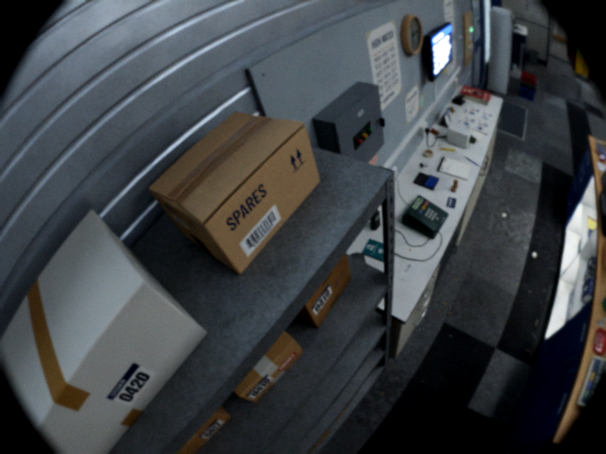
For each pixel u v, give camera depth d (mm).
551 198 2394
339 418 1701
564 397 827
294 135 519
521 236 2272
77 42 364
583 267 1432
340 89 1056
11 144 336
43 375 275
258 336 456
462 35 2168
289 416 742
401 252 1511
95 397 310
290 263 528
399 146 1680
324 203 596
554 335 1396
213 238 456
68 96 408
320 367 818
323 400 1082
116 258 381
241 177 465
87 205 540
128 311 333
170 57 554
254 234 529
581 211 1783
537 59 4168
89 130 484
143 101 556
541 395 1113
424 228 1517
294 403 764
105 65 443
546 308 1803
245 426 742
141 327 357
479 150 1828
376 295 917
